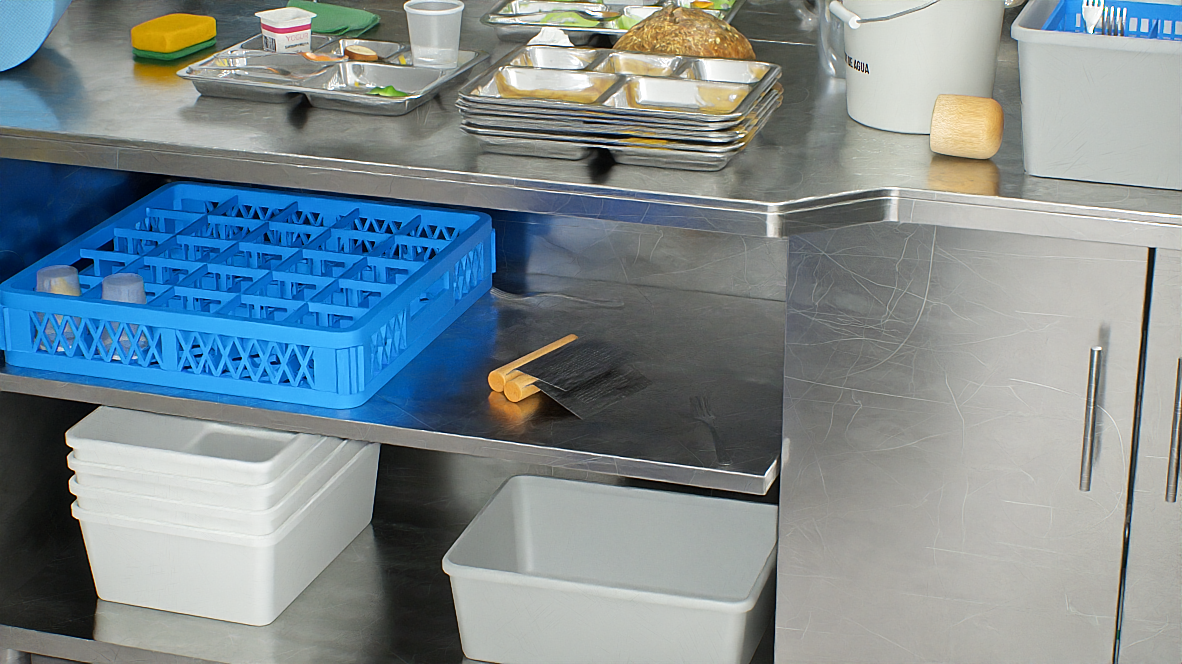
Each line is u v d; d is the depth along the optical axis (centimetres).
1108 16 292.2
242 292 311.7
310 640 317.9
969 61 284.3
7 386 310.7
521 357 309.0
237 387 303.0
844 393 281.1
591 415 297.9
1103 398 271.4
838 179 270.3
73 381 307.8
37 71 313.2
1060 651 283.4
